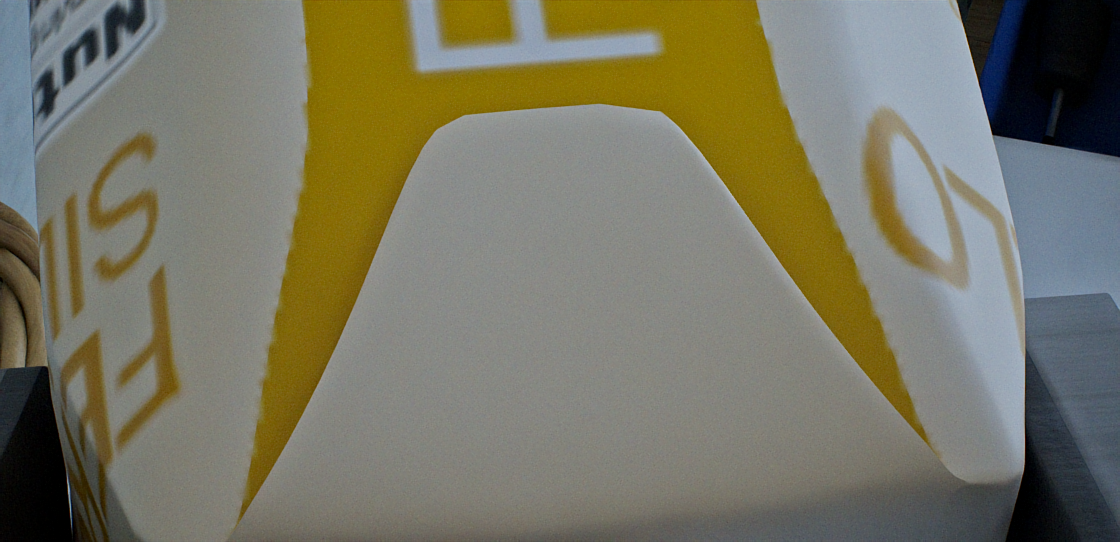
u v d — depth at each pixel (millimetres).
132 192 134
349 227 128
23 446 146
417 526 124
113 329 131
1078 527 124
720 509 126
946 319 129
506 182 129
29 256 636
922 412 127
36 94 143
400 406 125
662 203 129
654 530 126
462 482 125
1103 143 1633
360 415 125
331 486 124
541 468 125
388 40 133
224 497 124
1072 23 1642
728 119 132
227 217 129
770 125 132
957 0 1771
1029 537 136
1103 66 1665
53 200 138
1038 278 1274
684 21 134
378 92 132
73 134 139
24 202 956
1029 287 1272
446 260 128
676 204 129
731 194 130
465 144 130
